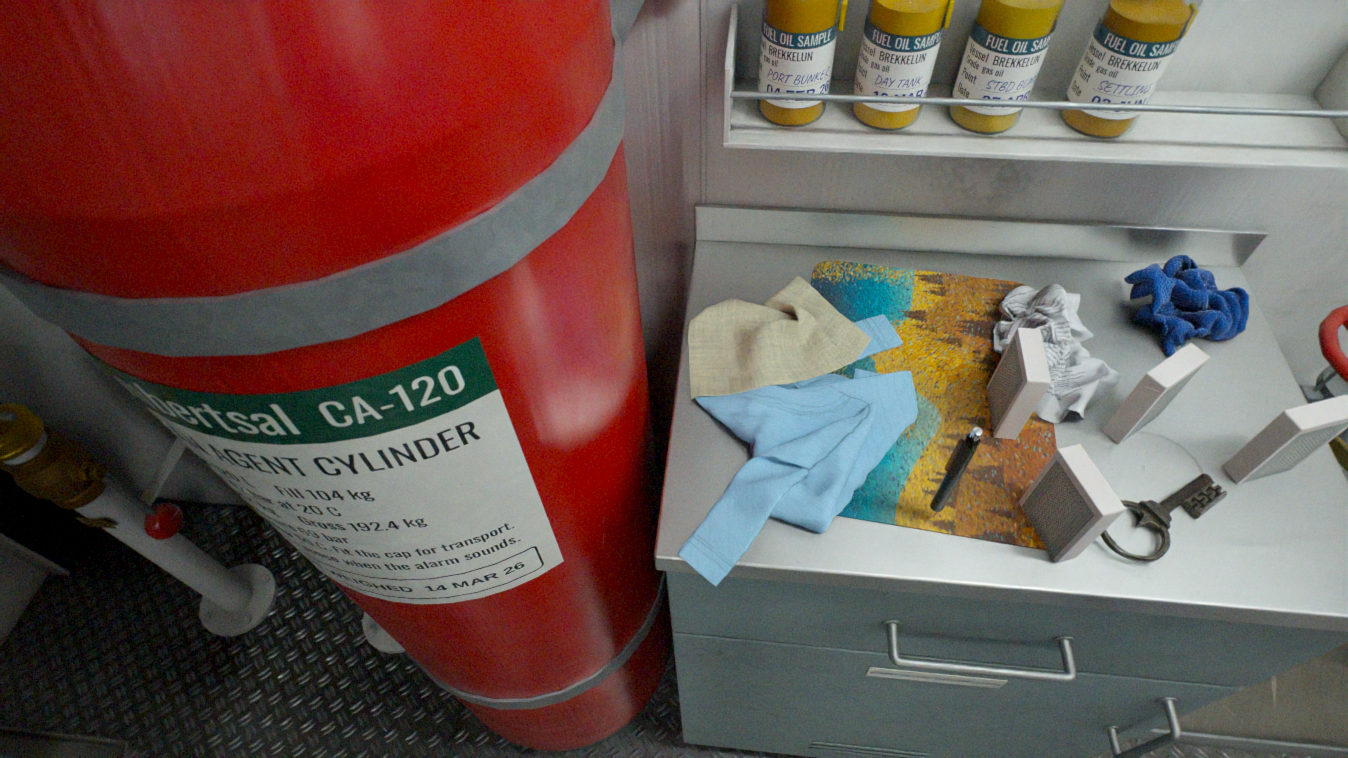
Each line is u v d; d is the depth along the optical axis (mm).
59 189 309
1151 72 576
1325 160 603
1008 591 607
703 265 839
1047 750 1045
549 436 563
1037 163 744
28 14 267
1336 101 630
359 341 402
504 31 350
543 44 372
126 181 306
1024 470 665
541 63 373
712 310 783
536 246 428
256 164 313
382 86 319
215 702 1404
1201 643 666
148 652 1466
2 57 275
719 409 702
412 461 498
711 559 623
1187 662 708
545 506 624
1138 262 822
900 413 684
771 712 1037
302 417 439
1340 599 589
